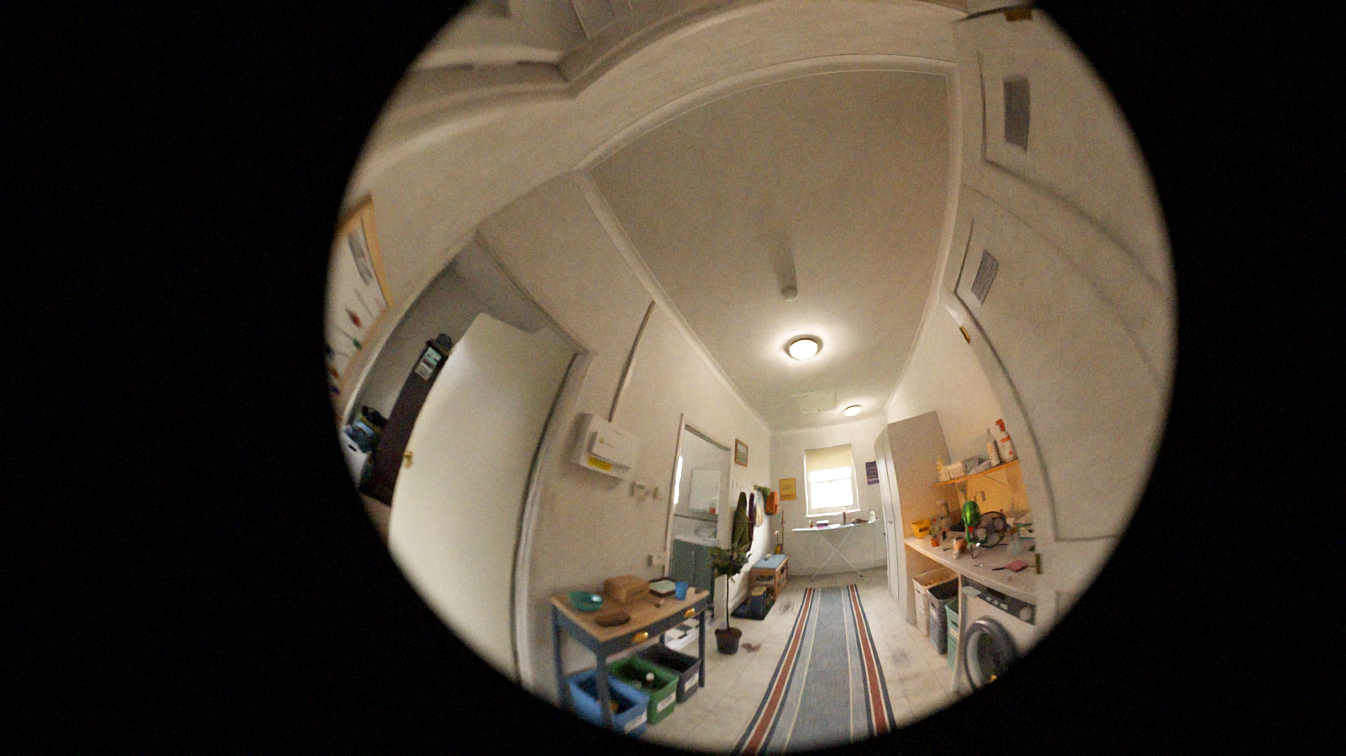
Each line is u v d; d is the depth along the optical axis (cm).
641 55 24.3
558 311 85.0
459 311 142.1
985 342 51.2
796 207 122.5
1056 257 19.3
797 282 163.4
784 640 71.5
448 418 41.2
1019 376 35.7
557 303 86.2
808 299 175.0
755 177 110.3
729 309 184.7
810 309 182.7
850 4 15.0
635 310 145.2
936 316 167.8
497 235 53.3
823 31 31.3
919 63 47.4
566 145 53.6
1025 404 32.2
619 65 24.5
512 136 23.0
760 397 304.4
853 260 147.0
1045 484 17.3
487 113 10.6
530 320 200.2
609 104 43.6
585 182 101.9
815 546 259.7
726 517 188.7
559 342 173.2
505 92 11.3
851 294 169.5
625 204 118.4
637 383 133.1
